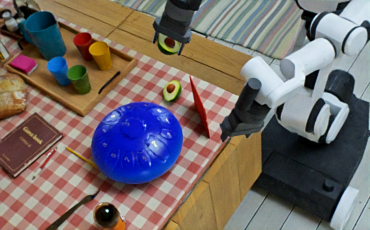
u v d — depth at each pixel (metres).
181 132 1.553
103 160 1.491
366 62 2.735
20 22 1.893
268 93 1.133
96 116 1.765
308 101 1.765
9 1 2.266
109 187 1.572
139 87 1.825
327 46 1.216
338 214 2.025
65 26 2.063
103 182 1.587
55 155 1.680
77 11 2.641
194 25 3.095
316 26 1.258
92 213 1.521
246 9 3.132
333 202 2.025
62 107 1.813
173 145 1.500
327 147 2.230
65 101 1.784
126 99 1.797
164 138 1.642
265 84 1.137
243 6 3.154
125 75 1.865
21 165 1.645
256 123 1.242
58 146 1.702
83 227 1.496
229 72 2.217
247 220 2.241
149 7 3.264
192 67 2.267
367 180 2.288
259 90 1.150
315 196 2.060
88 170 1.623
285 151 2.246
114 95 1.817
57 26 1.891
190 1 1.322
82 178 1.607
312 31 1.274
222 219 1.858
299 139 2.277
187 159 1.600
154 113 1.547
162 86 1.813
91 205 1.540
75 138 1.714
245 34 2.985
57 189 1.593
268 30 2.986
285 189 2.132
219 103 1.728
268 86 1.134
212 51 2.314
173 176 1.566
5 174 1.657
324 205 2.044
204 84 1.793
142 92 1.808
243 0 3.191
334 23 1.228
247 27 3.026
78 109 1.752
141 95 1.799
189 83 1.805
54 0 2.722
